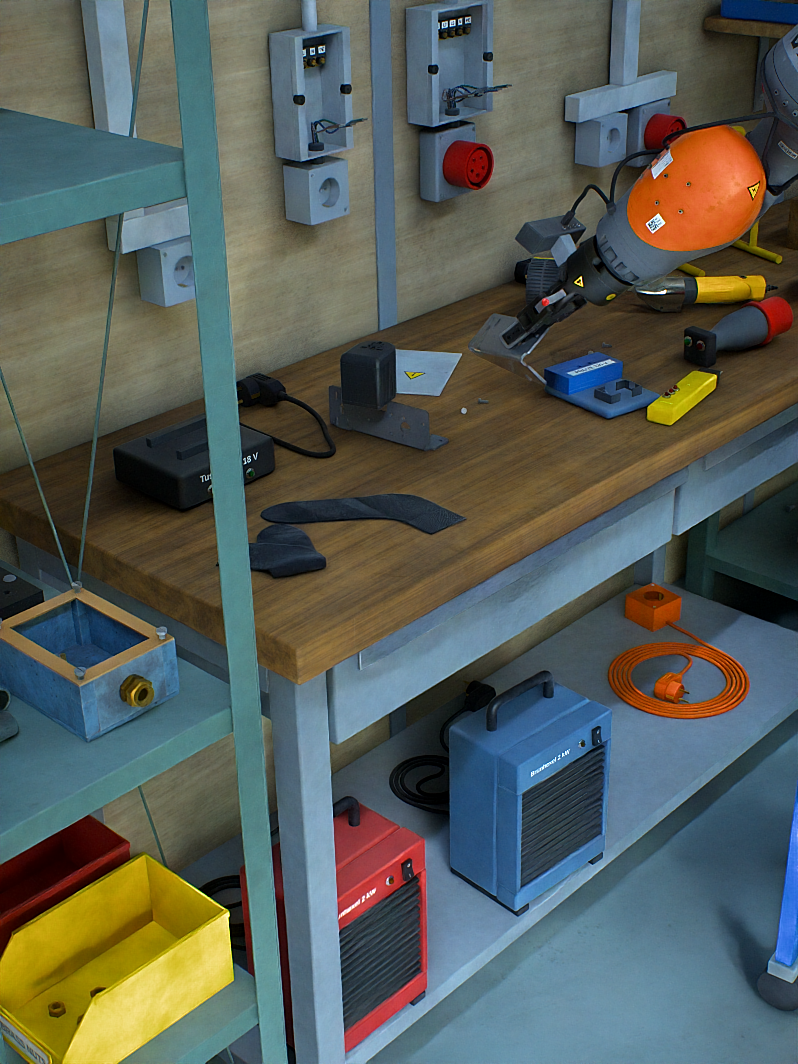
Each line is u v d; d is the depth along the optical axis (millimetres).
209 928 1580
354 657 1627
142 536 1711
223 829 2403
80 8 1758
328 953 1760
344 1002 1911
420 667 1722
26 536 1795
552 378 2038
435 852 2320
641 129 2580
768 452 2195
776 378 2090
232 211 2022
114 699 1395
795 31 1584
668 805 2424
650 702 2659
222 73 1939
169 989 1567
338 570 1629
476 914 2194
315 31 1974
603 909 2461
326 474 1846
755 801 2702
